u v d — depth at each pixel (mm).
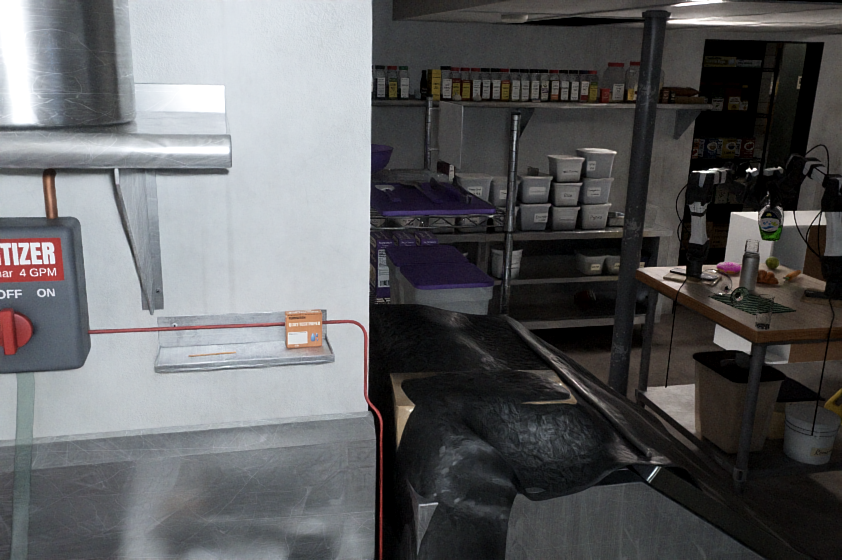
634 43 5249
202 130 896
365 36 1204
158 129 891
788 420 3191
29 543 1241
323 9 1180
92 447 1242
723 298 3248
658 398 3726
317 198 1253
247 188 1224
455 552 1271
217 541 1314
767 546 1439
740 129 7336
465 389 1417
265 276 1267
